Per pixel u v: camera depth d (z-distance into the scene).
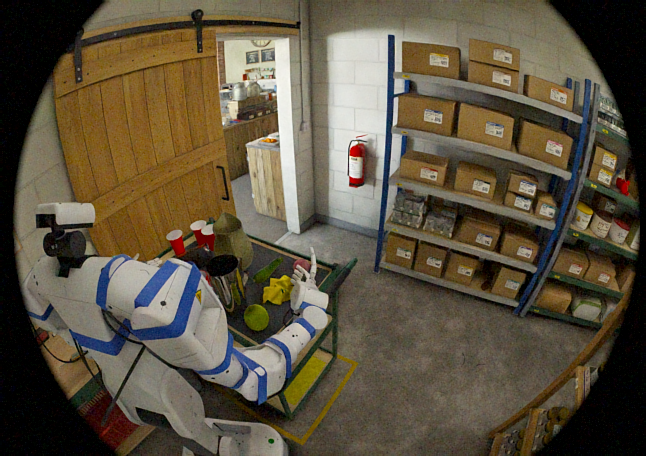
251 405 1.481
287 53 2.152
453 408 1.385
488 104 1.843
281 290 1.127
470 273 2.119
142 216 1.374
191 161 1.586
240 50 8.583
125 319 0.434
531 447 0.655
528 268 1.766
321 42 2.277
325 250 2.888
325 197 3.149
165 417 0.496
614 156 1.036
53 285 0.314
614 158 1.040
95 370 0.696
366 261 2.727
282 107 2.462
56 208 0.278
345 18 2.043
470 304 2.162
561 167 1.350
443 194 1.915
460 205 2.390
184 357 0.361
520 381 1.426
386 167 2.049
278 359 0.630
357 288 2.420
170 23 1.094
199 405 0.606
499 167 2.033
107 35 0.798
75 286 0.319
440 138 1.738
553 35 1.200
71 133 0.841
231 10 1.463
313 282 0.948
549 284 1.811
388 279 2.501
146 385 0.442
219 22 1.382
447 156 2.250
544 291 1.782
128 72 1.008
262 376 0.522
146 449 1.024
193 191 1.682
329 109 2.607
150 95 1.193
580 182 1.273
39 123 0.675
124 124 1.112
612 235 1.282
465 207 2.371
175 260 0.423
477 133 1.618
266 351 0.637
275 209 3.356
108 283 0.325
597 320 1.521
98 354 0.384
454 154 2.207
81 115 0.861
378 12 1.884
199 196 1.738
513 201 1.679
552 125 1.592
